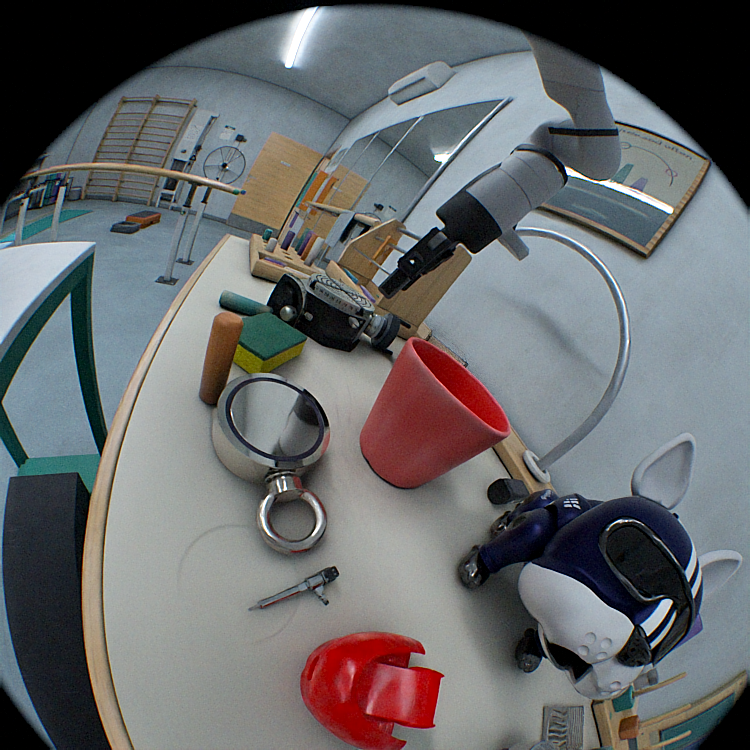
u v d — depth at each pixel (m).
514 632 0.176
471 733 0.096
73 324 0.218
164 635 0.069
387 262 1.023
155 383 0.139
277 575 0.118
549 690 0.144
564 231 0.424
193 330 0.192
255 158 2.623
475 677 0.130
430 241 0.211
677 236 0.190
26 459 0.278
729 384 0.174
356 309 0.291
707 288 0.173
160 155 1.691
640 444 0.336
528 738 0.101
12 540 0.150
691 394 0.247
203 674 0.067
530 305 0.528
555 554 0.112
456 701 0.111
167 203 2.578
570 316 0.449
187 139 1.658
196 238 2.261
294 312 0.271
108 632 0.053
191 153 1.940
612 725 0.108
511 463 0.392
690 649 0.150
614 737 0.094
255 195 3.187
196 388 0.159
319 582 0.120
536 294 0.513
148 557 0.084
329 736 0.072
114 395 0.739
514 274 0.557
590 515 0.106
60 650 0.131
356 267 0.640
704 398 0.224
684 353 0.251
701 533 0.211
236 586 0.103
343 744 0.071
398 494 0.212
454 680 0.122
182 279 1.517
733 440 0.172
